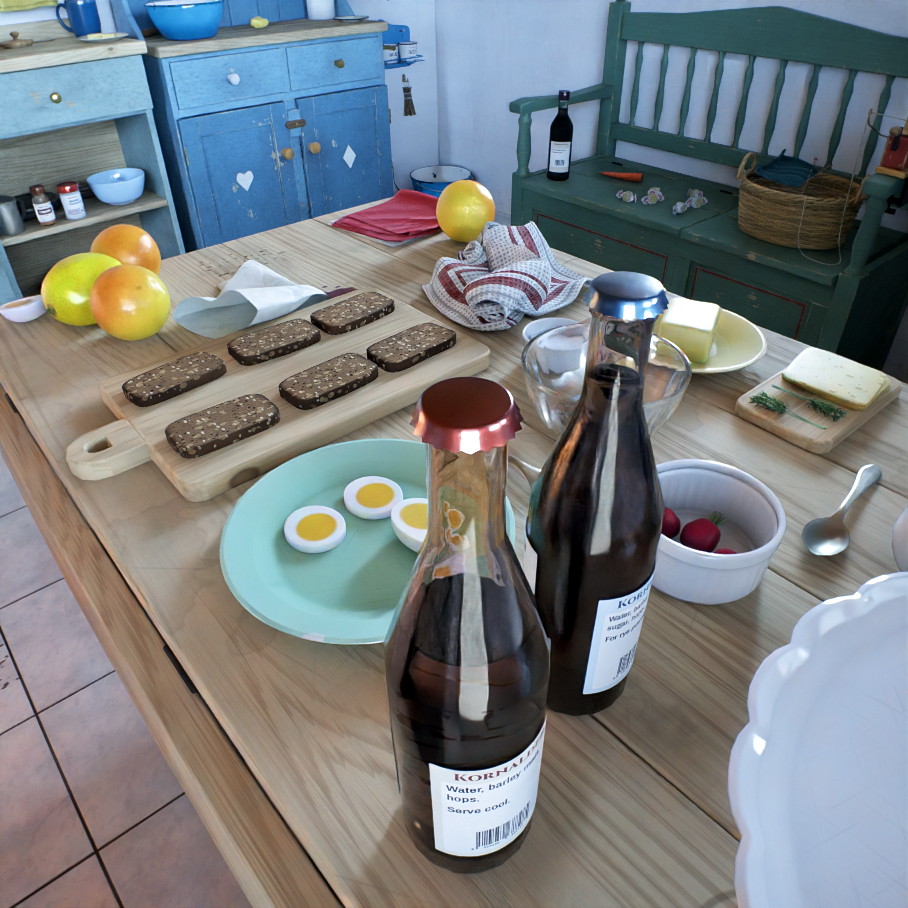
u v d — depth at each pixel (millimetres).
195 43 1904
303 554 452
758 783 227
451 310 734
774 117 1906
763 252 1654
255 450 525
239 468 510
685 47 2048
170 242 2213
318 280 816
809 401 580
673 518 449
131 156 2172
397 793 333
